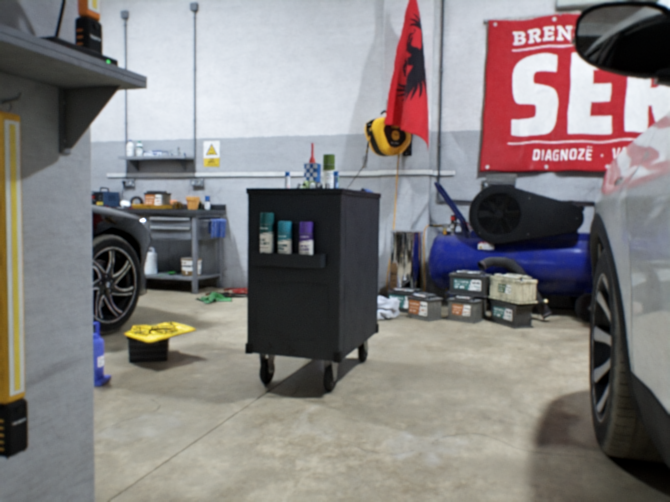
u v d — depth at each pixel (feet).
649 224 4.341
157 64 21.039
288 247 8.518
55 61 3.051
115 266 13.434
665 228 3.863
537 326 14.327
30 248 3.560
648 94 16.025
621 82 16.220
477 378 9.732
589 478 6.096
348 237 8.822
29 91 3.514
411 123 16.112
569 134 16.661
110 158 21.913
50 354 3.739
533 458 6.575
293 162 19.581
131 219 13.336
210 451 6.637
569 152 16.685
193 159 20.689
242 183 20.227
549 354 11.476
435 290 18.305
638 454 6.094
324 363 8.860
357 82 18.728
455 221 16.845
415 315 15.137
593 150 16.546
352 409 8.116
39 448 3.679
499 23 17.117
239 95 20.076
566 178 16.914
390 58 17.951
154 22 20.982
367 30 18.530
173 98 20.908
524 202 15.311
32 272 3.581
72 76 3.395
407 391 8.969
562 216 15.035
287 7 19.341
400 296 16.091
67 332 3.873
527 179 17.255
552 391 9.077
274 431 7.266
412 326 14.097
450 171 17.882
